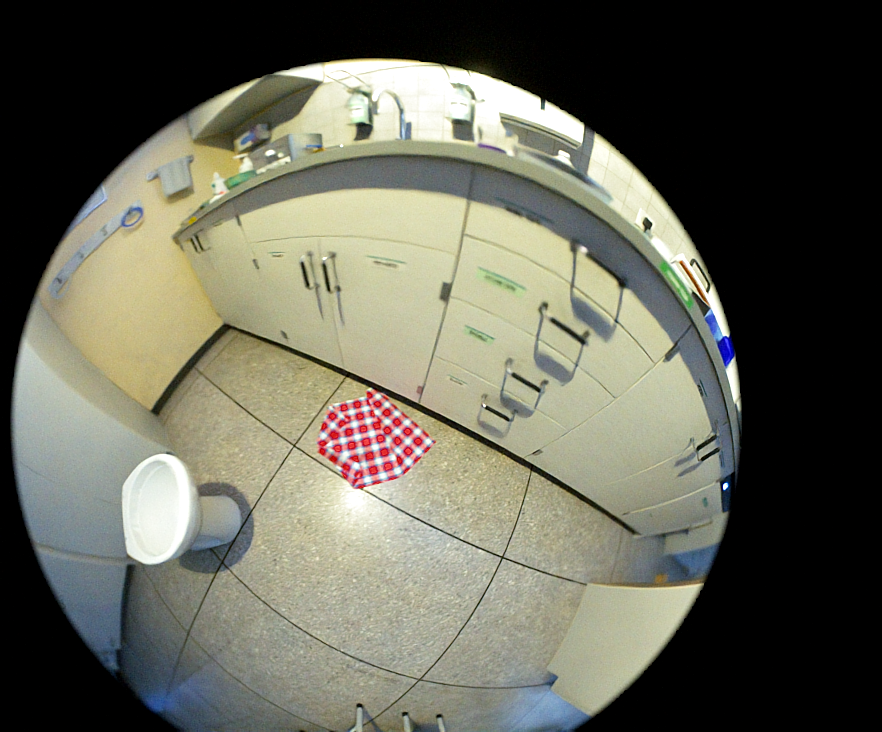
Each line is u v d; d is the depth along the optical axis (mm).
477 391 583
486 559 627
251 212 332
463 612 535
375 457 821
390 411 901
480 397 595
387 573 629
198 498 438
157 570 516
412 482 777
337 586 606
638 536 438
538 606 485
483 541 660
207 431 886
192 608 467
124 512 312
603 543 542
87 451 258
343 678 396
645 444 245
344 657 455
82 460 228
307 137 207
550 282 227
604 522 594
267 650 437
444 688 341
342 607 567
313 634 504
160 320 711
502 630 464
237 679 296
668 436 159
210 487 759
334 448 841
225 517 636
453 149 97
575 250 145
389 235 318
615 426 314
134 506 356
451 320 437
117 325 431
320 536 691
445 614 539
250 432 879
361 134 252
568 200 81
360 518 722
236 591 560
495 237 223
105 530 317
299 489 769
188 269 695
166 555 287
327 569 636
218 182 282
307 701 295
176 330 859
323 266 418
